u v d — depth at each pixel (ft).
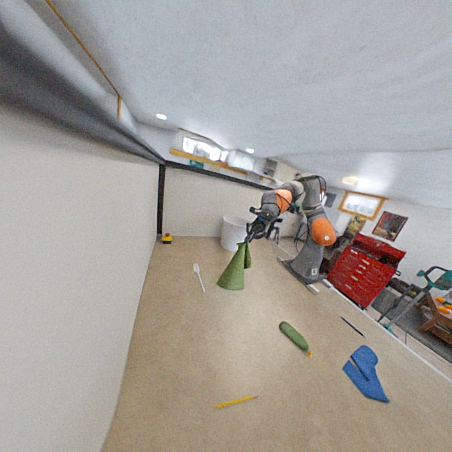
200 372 1.119
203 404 0.907
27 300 0.291
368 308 5.736
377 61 1.343
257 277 2.774
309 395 1.068
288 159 8.953
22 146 0.260
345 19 1.118
